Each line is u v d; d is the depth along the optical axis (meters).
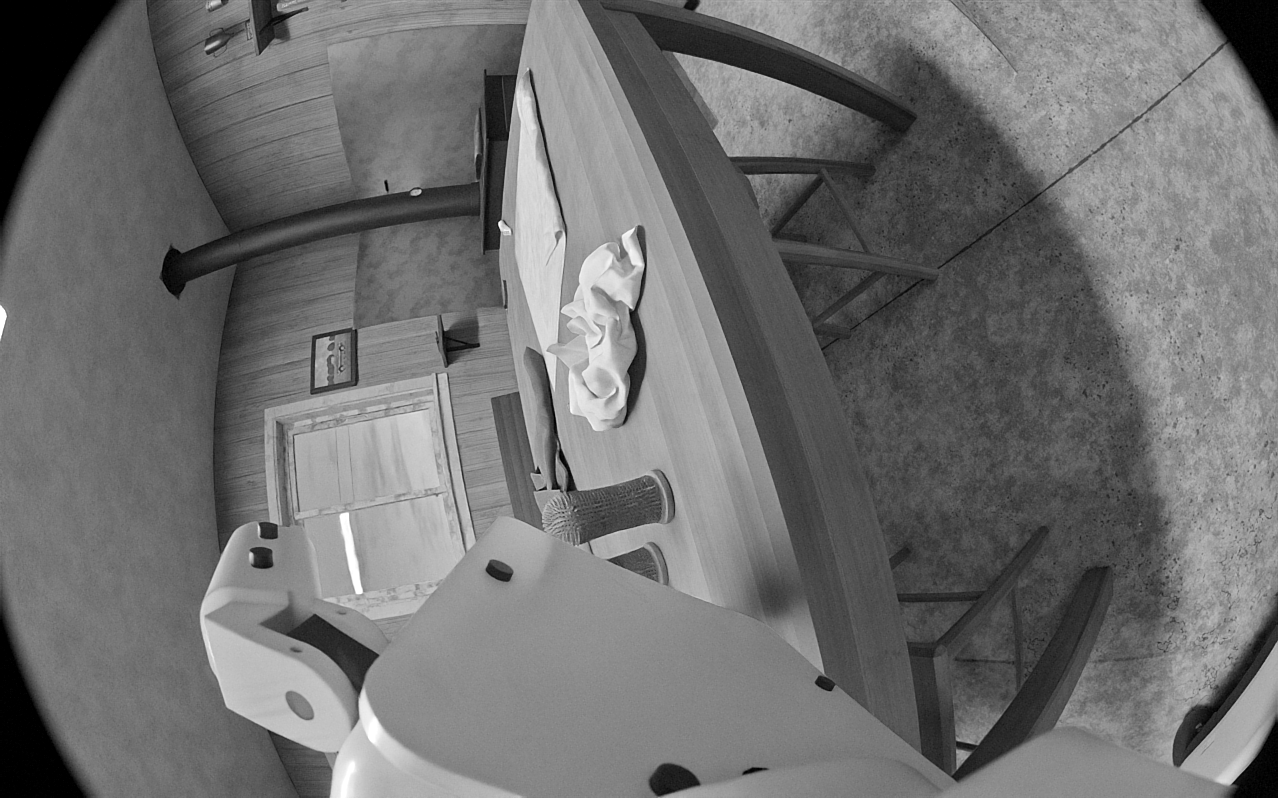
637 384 0.237
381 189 1.856
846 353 0.978
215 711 0.746
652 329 0.206
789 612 0.139
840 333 0.930
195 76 0.524
